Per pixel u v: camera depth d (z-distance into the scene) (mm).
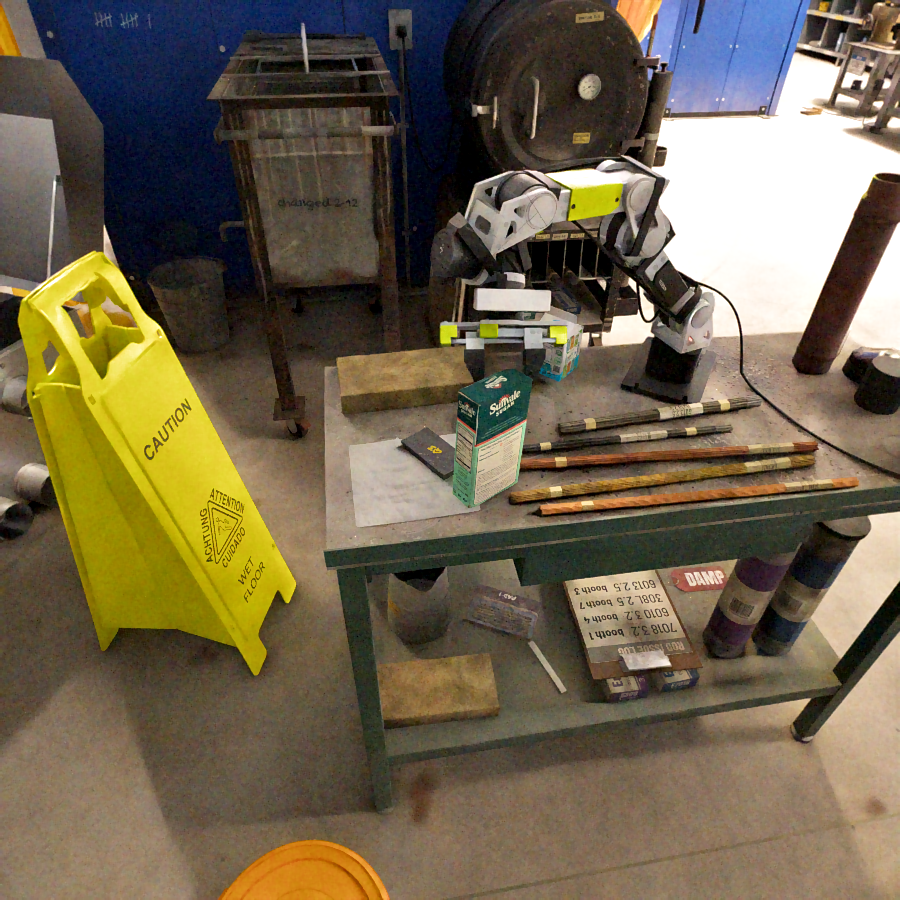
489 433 770
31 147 1931
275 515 1917
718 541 936
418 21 2355
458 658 1247
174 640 1583
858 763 1370
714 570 1469
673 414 988
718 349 1164
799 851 1238
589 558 912
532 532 783
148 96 2374
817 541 1107
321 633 1603
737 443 955
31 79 1762
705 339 1034
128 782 1323
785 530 946
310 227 1750
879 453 940
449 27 2383
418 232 2869
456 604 1390
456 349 1082
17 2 6397
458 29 2231
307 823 1267
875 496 850
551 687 1242
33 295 970
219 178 2595
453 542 771
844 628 1632
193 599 1382
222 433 2217
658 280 911
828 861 1226
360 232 1782
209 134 2487
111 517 1254
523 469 898
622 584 1389
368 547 752
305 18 2294
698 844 1246
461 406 756
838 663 1258
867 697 1487
